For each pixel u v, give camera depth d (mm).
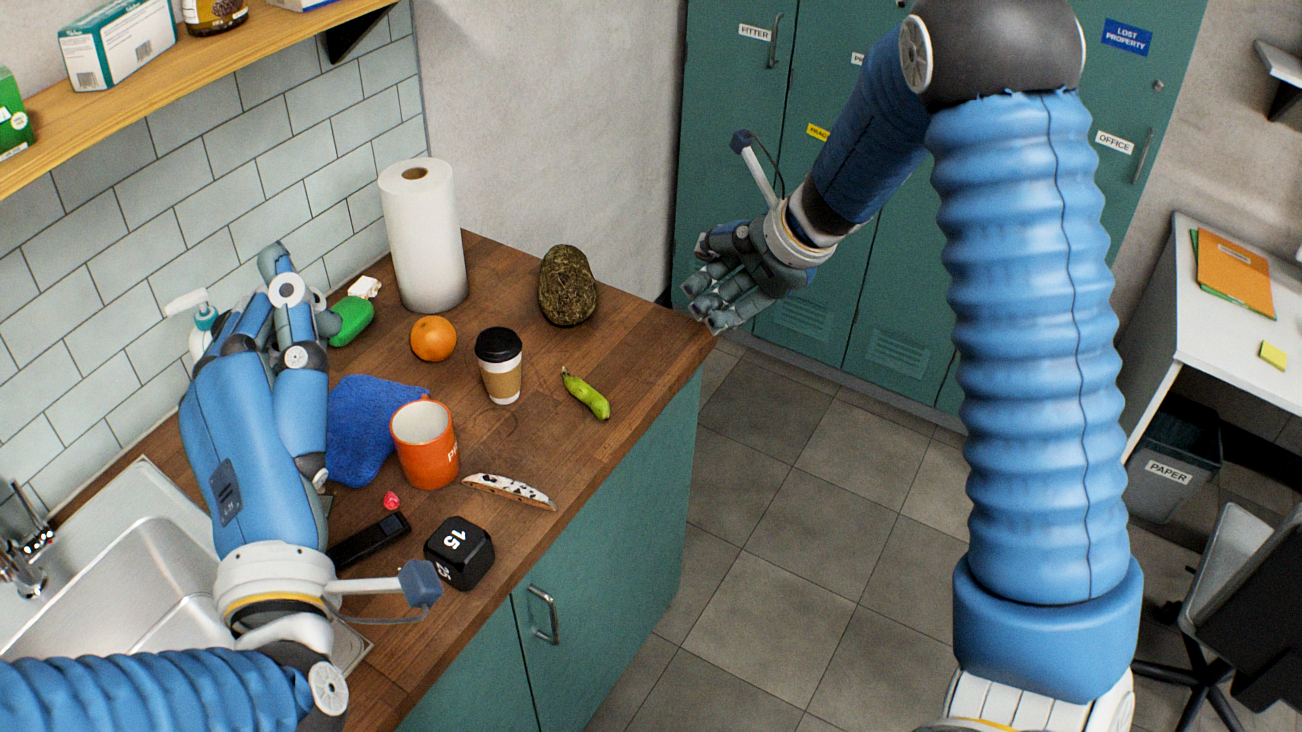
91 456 962
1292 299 1733
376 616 864
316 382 534
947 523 2094
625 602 1467
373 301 1290
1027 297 396
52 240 804
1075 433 401
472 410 1114
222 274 1083
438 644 844
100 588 888
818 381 2498
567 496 1009
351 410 1084
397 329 1238
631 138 2057
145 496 958
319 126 1142
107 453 987
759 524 2079
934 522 2096
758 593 1922
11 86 558
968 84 396
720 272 1083
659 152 2232
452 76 1375
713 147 2198
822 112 1959
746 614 1876
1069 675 411
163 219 953
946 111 415
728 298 1089
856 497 2156
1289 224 1823
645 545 1438
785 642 1821
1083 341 394
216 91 949
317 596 476
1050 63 377
